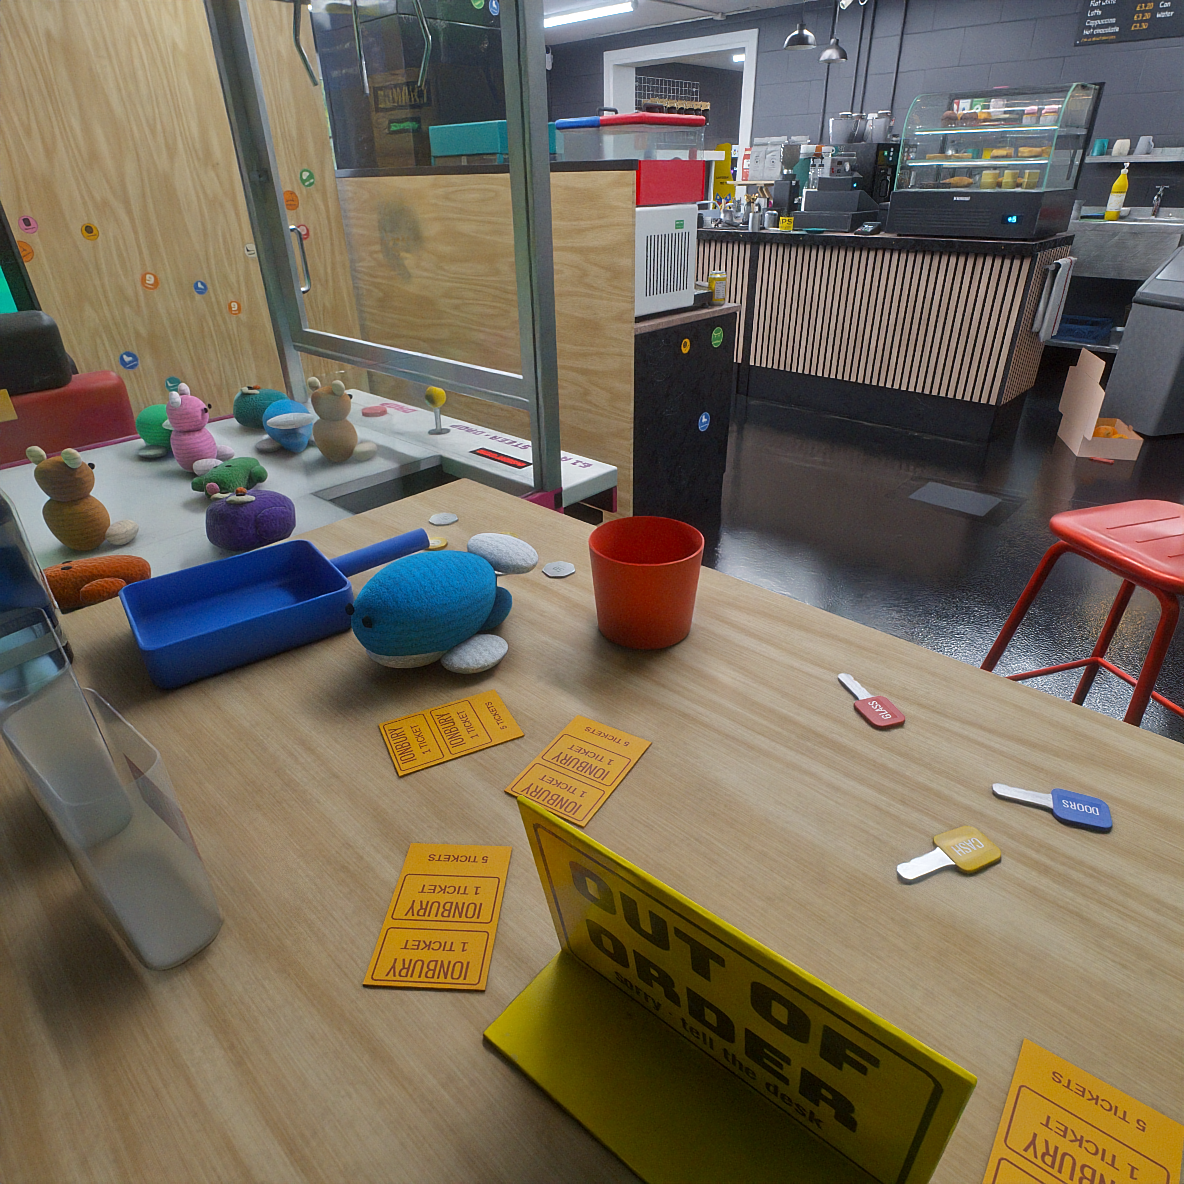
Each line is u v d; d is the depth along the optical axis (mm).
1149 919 328
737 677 492
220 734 450
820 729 445
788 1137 254
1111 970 308
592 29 6572
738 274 4265
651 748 433
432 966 314
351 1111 266
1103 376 4821
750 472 3382
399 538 603
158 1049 287
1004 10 4844
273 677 501
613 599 506
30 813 396
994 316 3455
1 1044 289
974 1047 282
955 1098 181
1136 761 416
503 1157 253
